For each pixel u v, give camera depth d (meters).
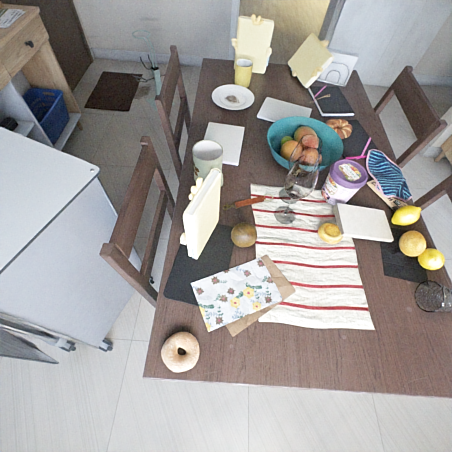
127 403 1.163
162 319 0.638
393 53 2.450
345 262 0.745
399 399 1.221
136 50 2.662
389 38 2.356
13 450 1.060
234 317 0.646
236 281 0.697
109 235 0.939
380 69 2.578
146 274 0.788
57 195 0.683
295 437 1.127
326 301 0.681
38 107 1.909
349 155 0.972
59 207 0.663
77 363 1.237
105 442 1.088
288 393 1.213
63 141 1.848
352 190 0.781
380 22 2.268
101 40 2.603
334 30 2.364
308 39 1.225
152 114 2.284
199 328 0.631
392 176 0.921
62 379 1.200
